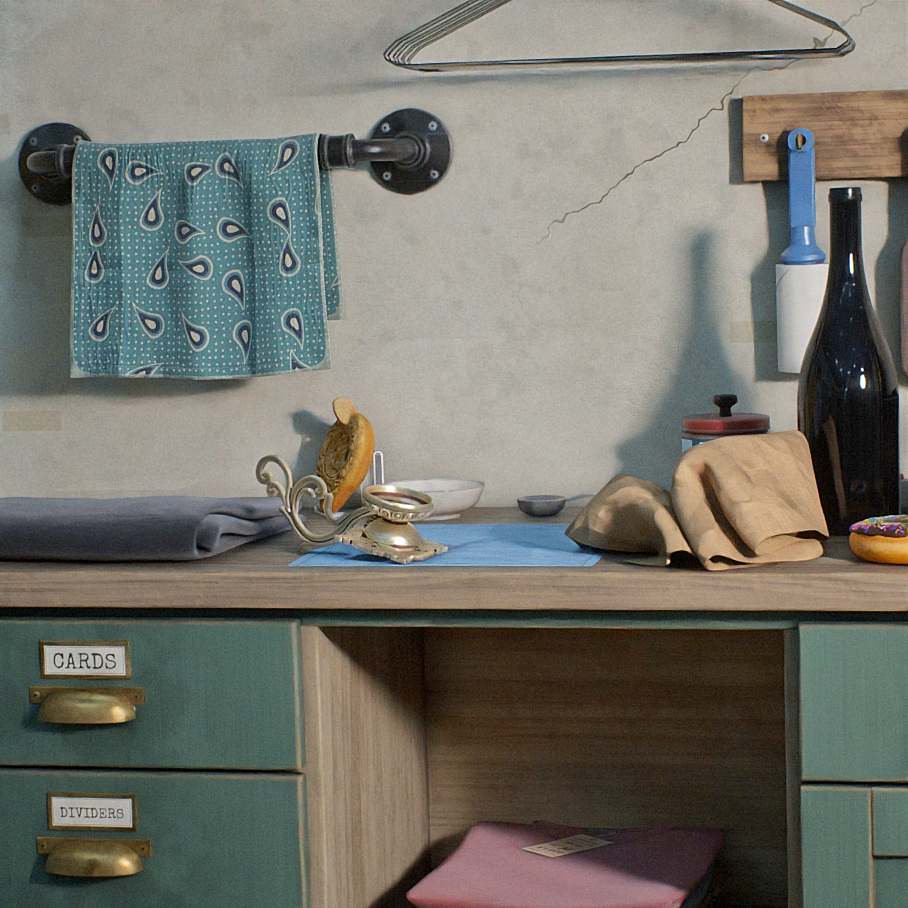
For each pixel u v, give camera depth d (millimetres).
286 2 2339
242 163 2261
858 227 2053
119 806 2007
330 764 2016
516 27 2295
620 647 2323
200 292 2273
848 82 2236
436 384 2348
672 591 1882
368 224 2345
